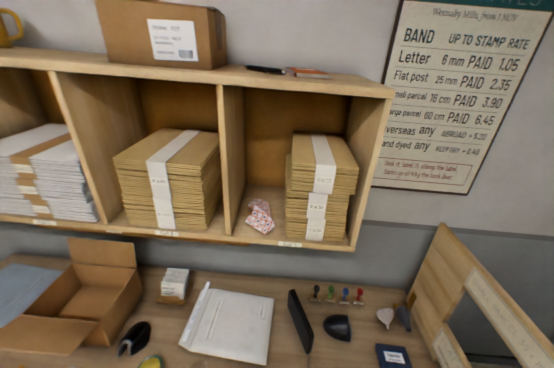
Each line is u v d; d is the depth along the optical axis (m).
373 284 1.068
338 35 0.642
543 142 0.746
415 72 0.666
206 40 0.468
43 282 0.919
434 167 0.792
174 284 0.913
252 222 0.649
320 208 0.572
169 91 0.712
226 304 0.906
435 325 0.806
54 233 1.019
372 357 0.804
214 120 0.745
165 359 0.757
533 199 0.838
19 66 0.448
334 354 0.804
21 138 0.637
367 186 0.531
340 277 1.058
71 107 0.492
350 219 0.620
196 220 0.609
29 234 1.028
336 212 0.578
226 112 0.489
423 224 0.908
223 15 0.576
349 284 1.050
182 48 0.474
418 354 0.822
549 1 0.582
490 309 0.605
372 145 0.498
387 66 0.663
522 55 0.636
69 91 0.485
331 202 0.564
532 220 0.877
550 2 0.583
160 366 0.727
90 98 0.538
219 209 0.708
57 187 0.577
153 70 0.441
